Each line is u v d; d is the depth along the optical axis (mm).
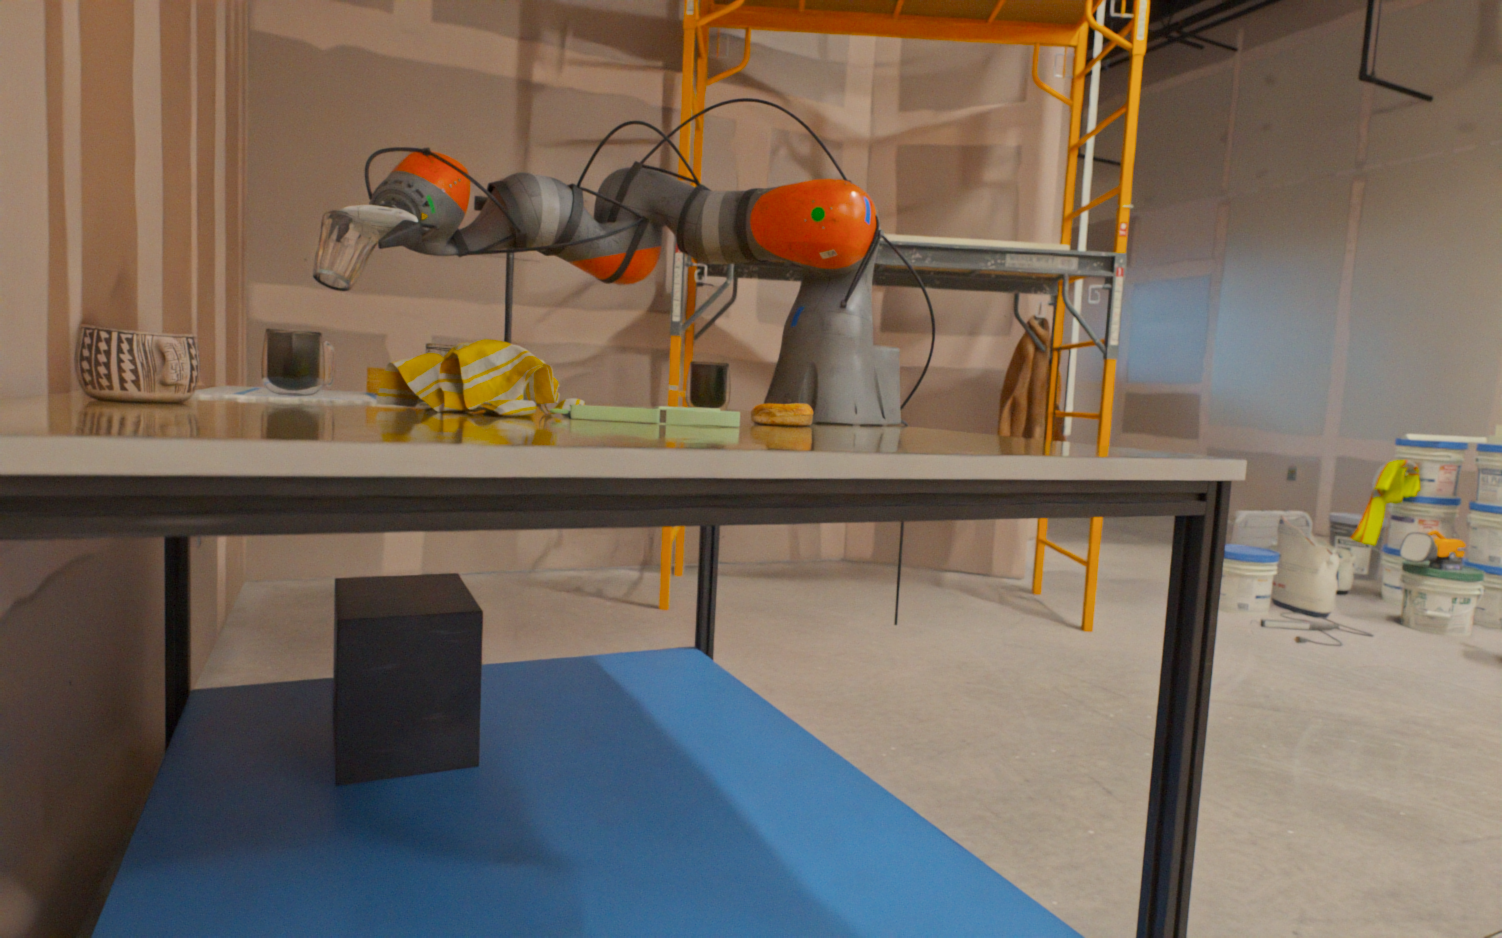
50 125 1262
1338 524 5487
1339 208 7286
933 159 4854
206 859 1284
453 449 657
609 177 1722
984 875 1357
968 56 4764
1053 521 7434
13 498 554
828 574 4734
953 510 886
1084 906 1704
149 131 1881
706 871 1325
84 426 631
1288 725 2776
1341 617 4352
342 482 635
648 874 1308
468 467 663
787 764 1723
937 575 4866
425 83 3970
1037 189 4696
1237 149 8127
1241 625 4074
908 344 4959
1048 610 4171
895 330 4978
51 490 561
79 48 1391
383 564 4093
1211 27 7677
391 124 3928
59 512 571
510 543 4331
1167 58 8834
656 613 3728
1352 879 1859
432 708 1590
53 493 561
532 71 4158
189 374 1046
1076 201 9909
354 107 3859
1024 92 4687
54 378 1294
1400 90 6509
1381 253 6986
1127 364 9234
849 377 1587
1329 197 7361
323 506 640
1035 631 3768
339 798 1488
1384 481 4632
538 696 2020
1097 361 9602
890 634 3596
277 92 3732
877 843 1436
